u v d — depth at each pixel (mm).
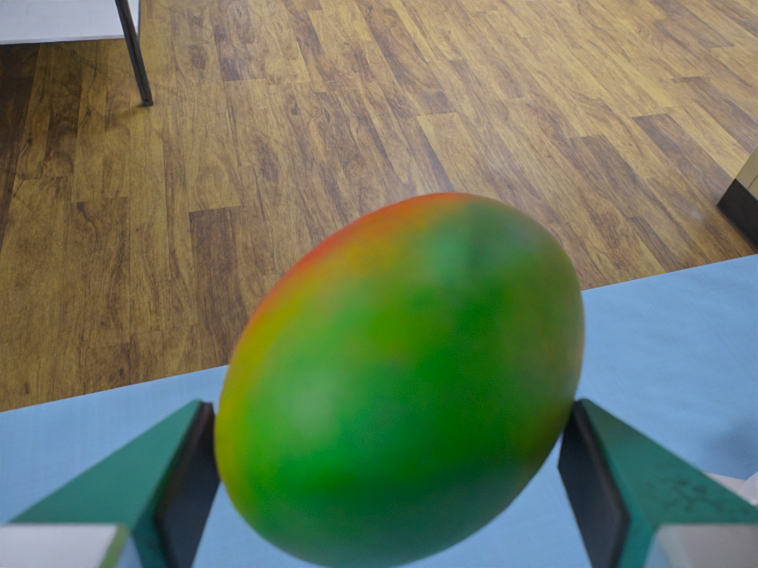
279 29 2280
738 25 2600
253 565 260
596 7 2617
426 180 1745
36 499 272
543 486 294
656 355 352
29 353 1268
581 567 270
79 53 2065
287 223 1585
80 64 2020
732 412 330
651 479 86
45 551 72
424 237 93
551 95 2106
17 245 1465
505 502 92
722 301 384
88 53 2069
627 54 2350
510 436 83
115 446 291
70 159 1692
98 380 1237
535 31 2423
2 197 1572
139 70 1797
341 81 2068
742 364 352
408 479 75
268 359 83
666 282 392
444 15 2459
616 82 2199
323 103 1970
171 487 90
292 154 1780
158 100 1914
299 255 1511
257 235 1547
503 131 1938
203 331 1337
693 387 339
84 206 1572
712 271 402
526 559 270
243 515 87
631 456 91
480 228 98
